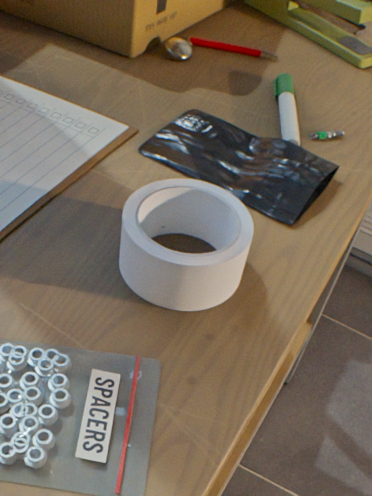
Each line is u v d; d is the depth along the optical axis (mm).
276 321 493
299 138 612
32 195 548
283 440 1377
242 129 614
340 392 1442
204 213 509
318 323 1536
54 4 670
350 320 1546
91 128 598
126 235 469
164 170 576
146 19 644
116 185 563
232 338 483
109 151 584
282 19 734
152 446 438
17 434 425
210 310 496
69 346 475
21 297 497
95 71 659
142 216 496
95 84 646
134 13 623
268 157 578
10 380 446
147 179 569
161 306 495
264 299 503
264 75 670
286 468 1345
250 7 758
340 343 1510
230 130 604
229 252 459
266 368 471
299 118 630
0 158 573
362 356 1494
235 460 1098
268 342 483
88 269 512
